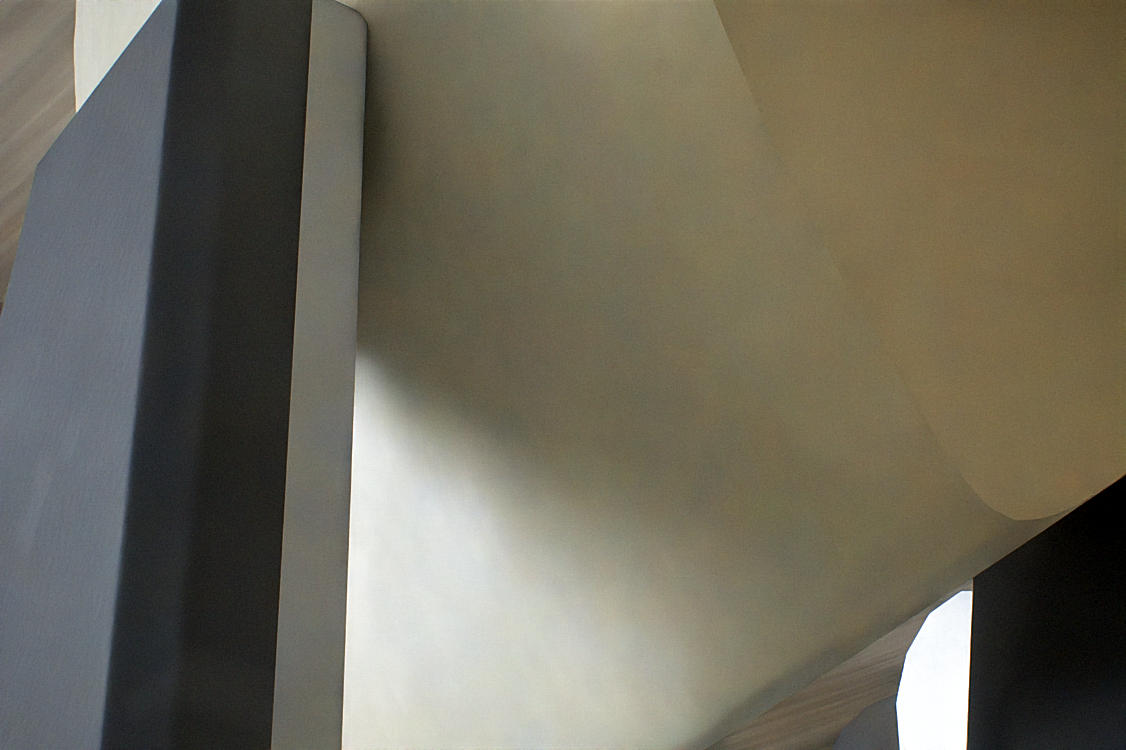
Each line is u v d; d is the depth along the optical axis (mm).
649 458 132
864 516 126
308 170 134
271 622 116
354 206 134
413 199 141
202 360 123
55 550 125
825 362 125
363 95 140
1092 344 128
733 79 127
